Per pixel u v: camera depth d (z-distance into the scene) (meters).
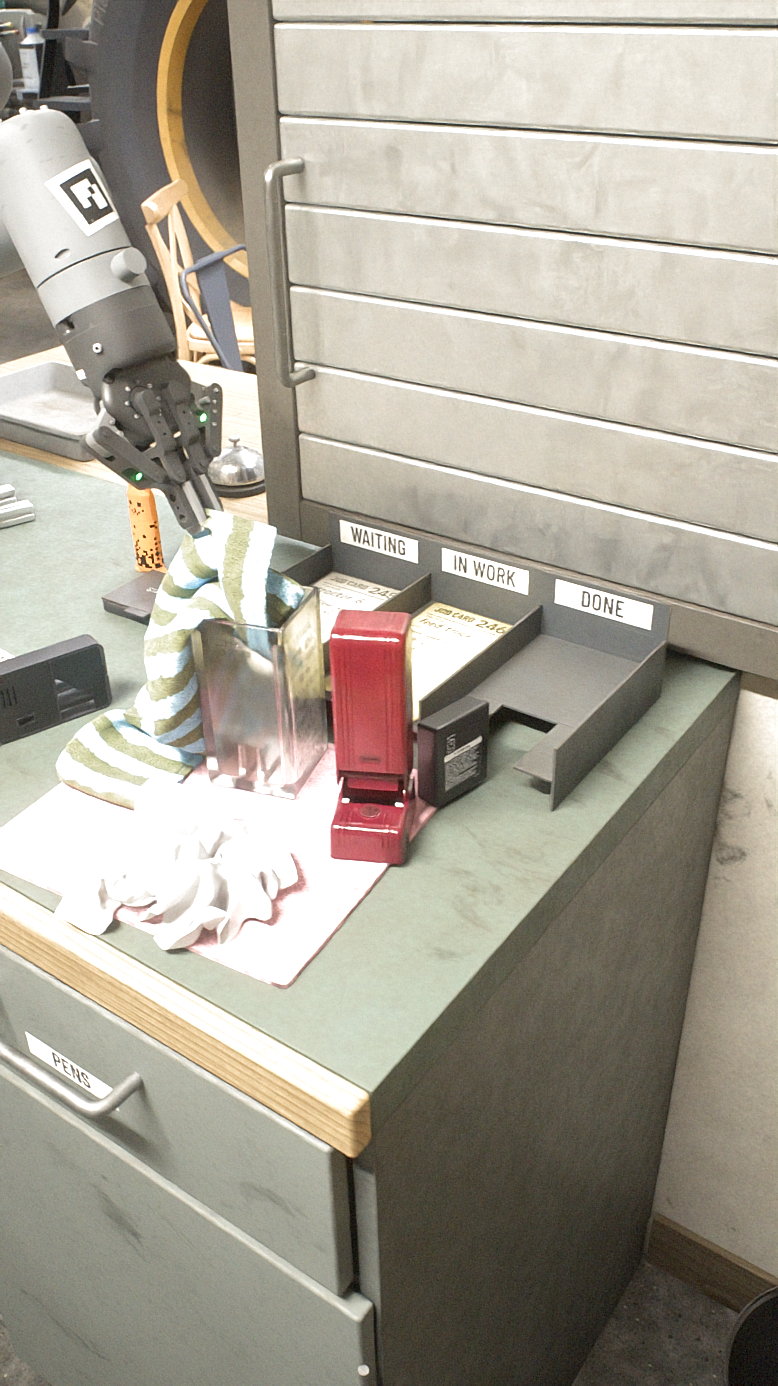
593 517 1.093
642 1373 1.470
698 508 1.027
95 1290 1.099
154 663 0.879
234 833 0.874
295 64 1.061
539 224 0.994
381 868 0.856
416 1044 0.726
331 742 1.005
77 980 0.812
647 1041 1.237
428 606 1.151
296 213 1.134
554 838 0.890
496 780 0.954
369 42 1.009
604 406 1.036
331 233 1.121
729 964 1.286
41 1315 1.245
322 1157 0.721
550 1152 1.053
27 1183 1.072
